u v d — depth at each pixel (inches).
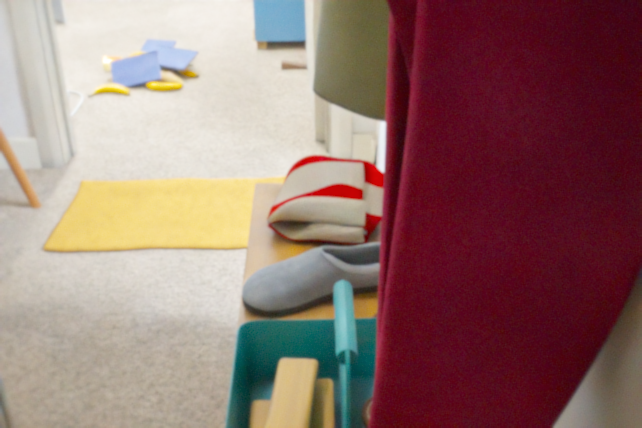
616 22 16.59
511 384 20.38
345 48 45.18
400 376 20.15
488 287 19.03
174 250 86.45
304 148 108.51
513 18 16.13
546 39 16.38
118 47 146.30
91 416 64.87
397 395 20.48
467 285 18.98
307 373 37.13
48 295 79.40
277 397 35.76
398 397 20.51
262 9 140.48
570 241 18.78
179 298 78.83
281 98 124.24
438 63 16.25
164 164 104.55
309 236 51.99
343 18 44.42
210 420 64.39
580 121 17.47
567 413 25.29
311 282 45.94
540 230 18.45
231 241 87.07
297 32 142.59
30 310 77.28
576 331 19.55
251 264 50.58
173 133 113.05
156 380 68.54
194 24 158.41
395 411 20.79
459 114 16.86
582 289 19.20
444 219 18.04
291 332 39.99
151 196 96.42
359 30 44.47
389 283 19.19
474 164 17.52
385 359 20.16
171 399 66.52
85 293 79.66
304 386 36.37
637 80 16.99
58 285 80.89
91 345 72.65
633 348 19.87
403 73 19.10
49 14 97.54
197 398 66.60
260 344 40.22
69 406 65.88
